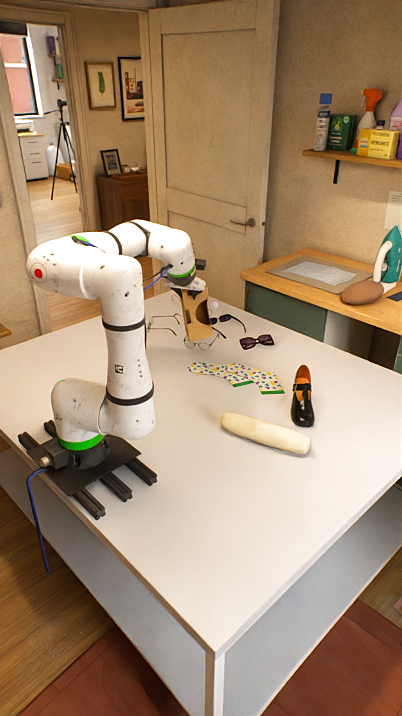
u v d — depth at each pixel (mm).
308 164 2705
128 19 4811
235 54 2637
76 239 1250
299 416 1702
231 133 2832
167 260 1560
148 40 3125
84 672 1730
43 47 8710
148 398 1317
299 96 2610
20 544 2190
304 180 2756
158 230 1543
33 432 1690
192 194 3233
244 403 1825
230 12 2567
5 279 2997
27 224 2945
